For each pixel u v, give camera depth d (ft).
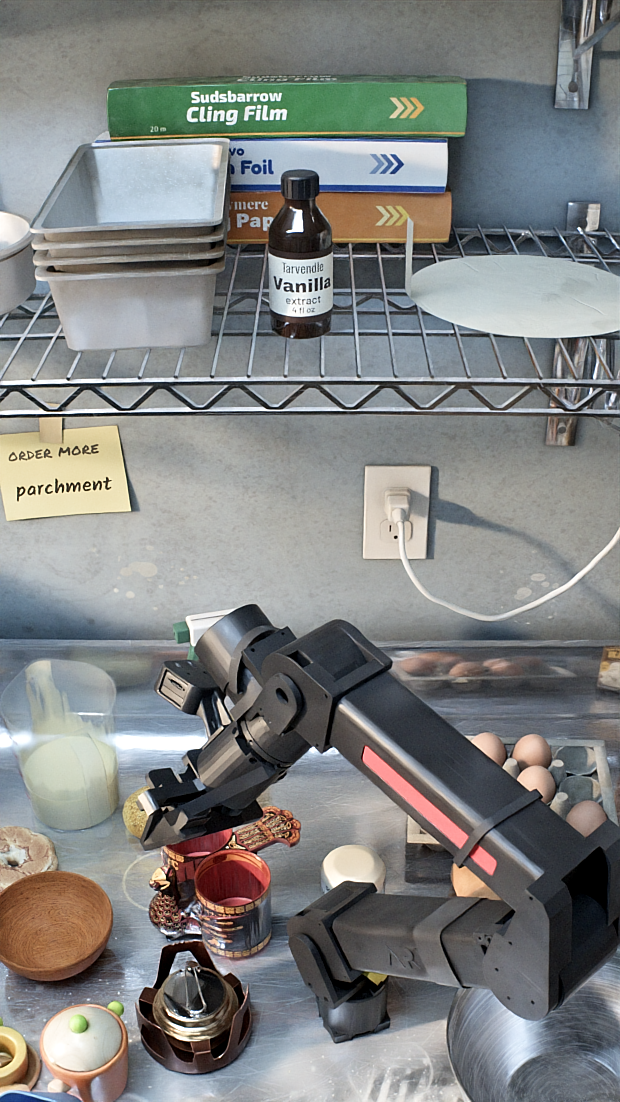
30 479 4.028
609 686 4.341
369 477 4.002
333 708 2.641
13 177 3.441
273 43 3.220
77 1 3.146
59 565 4.235
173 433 3.936
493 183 3.448
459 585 4.269
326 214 3.268
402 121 3.125
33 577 4.265
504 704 4.388
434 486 4.041
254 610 2.923
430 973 2.691
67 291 2.506
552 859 2.281
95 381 2.540
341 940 2.976
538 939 2.232
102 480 4.029
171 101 3.075
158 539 4.170
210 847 3.754
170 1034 3.100
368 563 4.220
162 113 3.093
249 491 4.059
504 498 4.065
